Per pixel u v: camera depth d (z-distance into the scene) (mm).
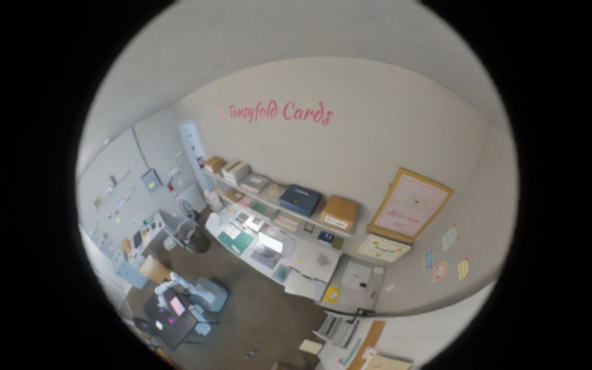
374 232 954
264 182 1127
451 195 455
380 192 760
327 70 501
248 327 1081
